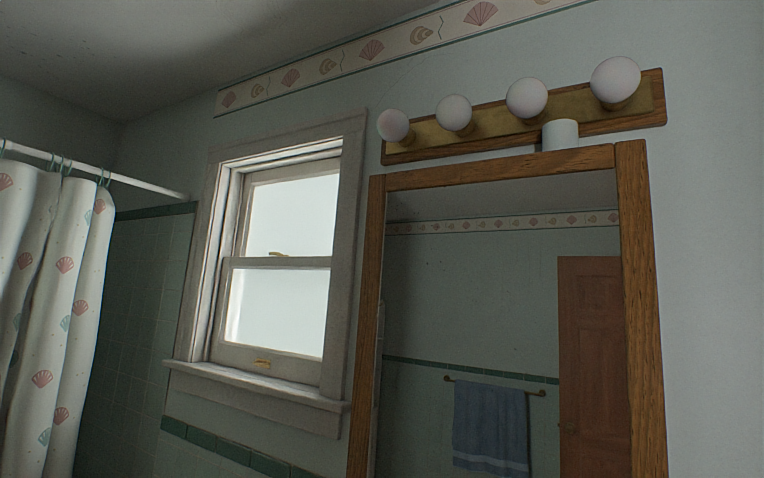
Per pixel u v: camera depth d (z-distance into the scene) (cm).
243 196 147.8
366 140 108.0
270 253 128.2
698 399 60.1
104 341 159.6
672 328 63.9
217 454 112.0
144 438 131.7
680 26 72.6
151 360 139.2
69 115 176.7
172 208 151.9
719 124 66.2
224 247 141.3
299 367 110.9
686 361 62.0
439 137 92.3
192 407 123.0
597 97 68.5
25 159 162.1
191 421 121.9
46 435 106.5
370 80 112.1
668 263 66.0
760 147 62.5
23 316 109.0
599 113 74.4
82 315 117.5
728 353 59.4
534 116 78.4
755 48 65.5
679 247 65.7
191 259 136.8
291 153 126.6
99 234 121.2
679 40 72.2
